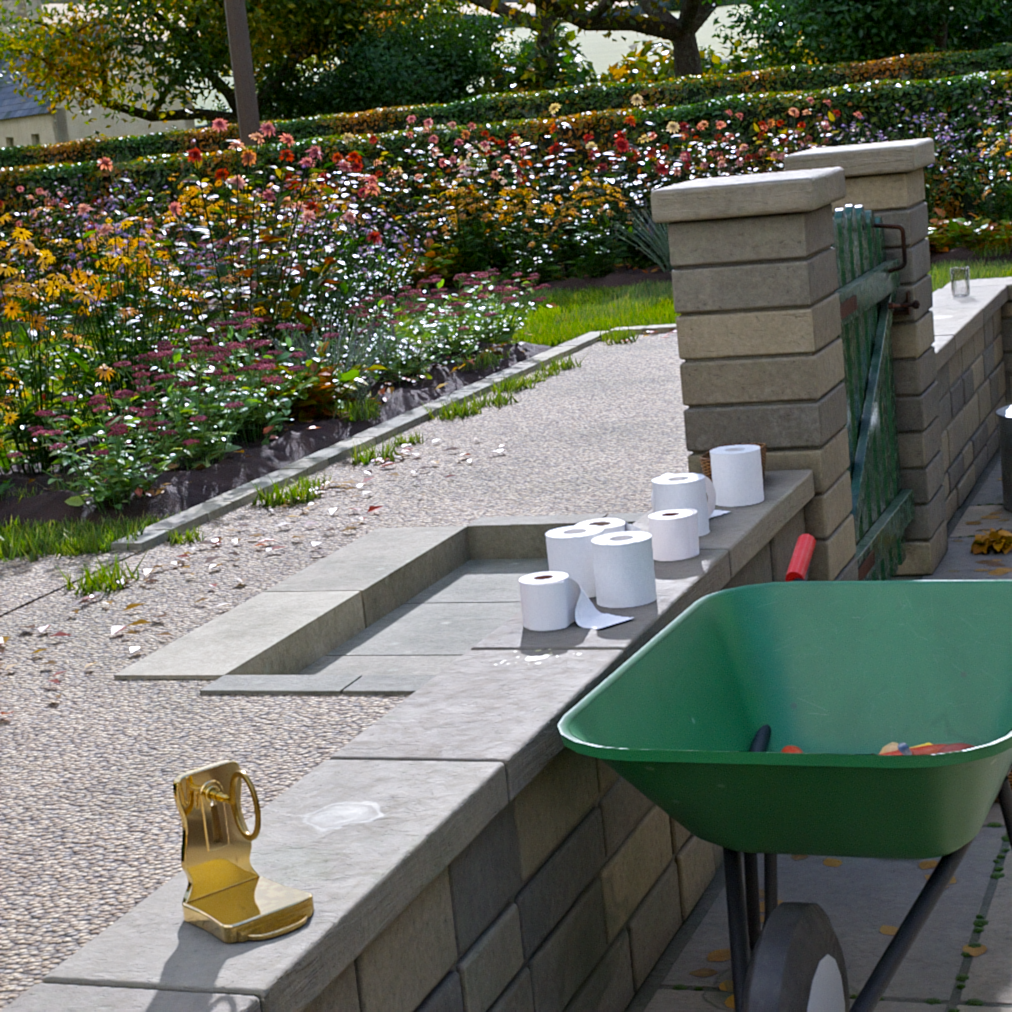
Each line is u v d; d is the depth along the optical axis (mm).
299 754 4354
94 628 5684
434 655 5429
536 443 8017
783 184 4307
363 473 7737
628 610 3377
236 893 2241
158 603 5911
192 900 2231
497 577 6246
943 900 3505
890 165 5508
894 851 2762
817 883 3634
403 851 2376
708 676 3212
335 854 2388
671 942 3451
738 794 2686
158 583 6178
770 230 4362
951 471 6407
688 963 3357
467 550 6511
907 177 5540
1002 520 6317
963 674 3230
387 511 6942
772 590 3385
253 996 2024
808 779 2602
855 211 5170
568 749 2983
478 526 6501
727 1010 3172
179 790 2209
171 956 2139
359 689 4767
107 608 5913
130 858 3825
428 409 9022
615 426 8233
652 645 3096
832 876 3659
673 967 3347
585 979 3048
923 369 5683
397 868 2340
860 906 3515
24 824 4081
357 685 4803
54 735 4682
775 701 3313
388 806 2536
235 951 2135
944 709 3224
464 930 2590
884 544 5232
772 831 2778
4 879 3782
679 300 4460
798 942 2603
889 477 5502
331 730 4502
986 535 5948
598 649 3173
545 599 3288
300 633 5410
